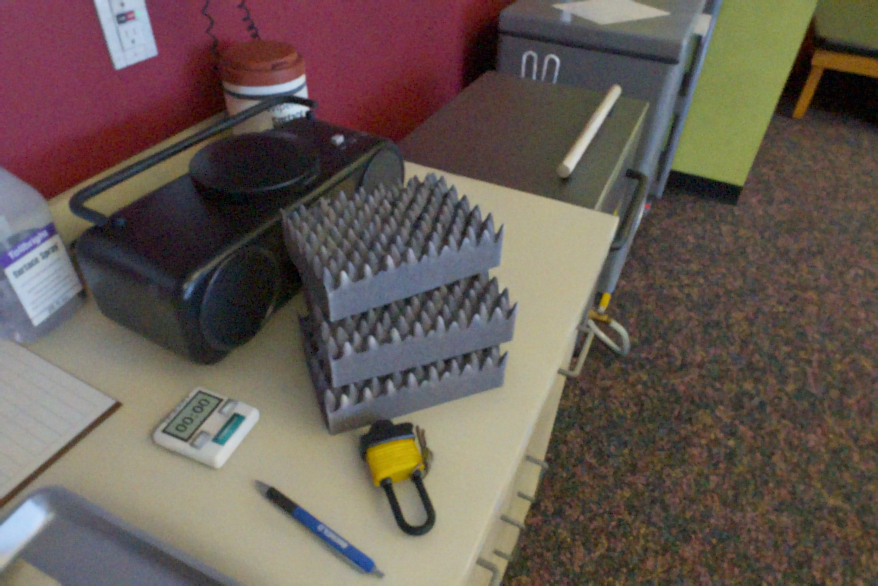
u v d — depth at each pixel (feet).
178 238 1.821
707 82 7.709
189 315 1.729
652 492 4.774
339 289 1.612
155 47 2.523
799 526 4.565
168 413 1.804
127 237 1.816
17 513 1.430
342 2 3.696
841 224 8.186
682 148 8.359
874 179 9.329
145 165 2.092
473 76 6.205
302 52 3.488
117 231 1.840
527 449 2.594
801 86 12.702
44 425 1.734
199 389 1.817
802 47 13.040
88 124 2.365
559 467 4.936
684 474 4.916
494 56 6.618
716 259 7.397
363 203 1.975
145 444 1.713
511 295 2.311
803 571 4.280
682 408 5.479
